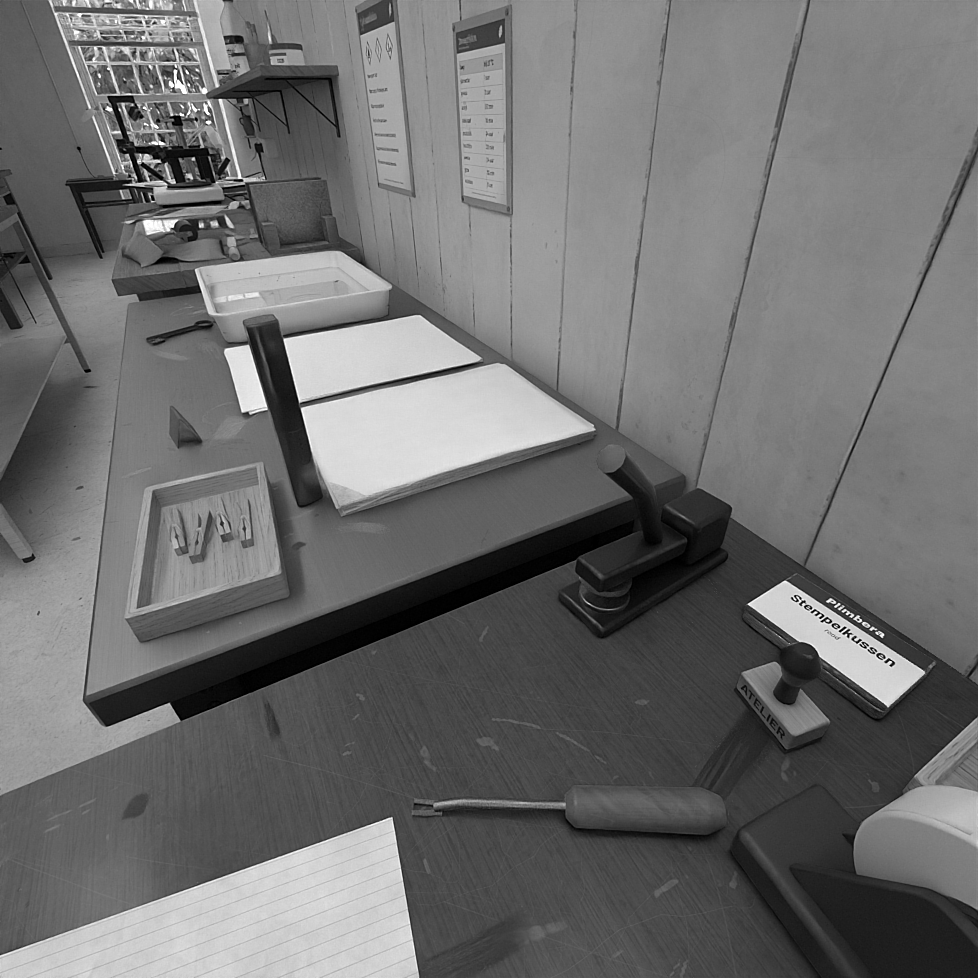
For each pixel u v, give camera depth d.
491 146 0.787
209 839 0.318
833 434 0.456
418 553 0.520
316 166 1.732
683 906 0.285
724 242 0.496
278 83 1.501
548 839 0.313
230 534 0.532
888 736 0.358
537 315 0.816
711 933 0.275
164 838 0.319
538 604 0.462
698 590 0.471
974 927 0.194
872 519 0.447
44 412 2.745
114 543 0.544
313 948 0.274
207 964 0.270
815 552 0.505
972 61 0.316
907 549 0.429
